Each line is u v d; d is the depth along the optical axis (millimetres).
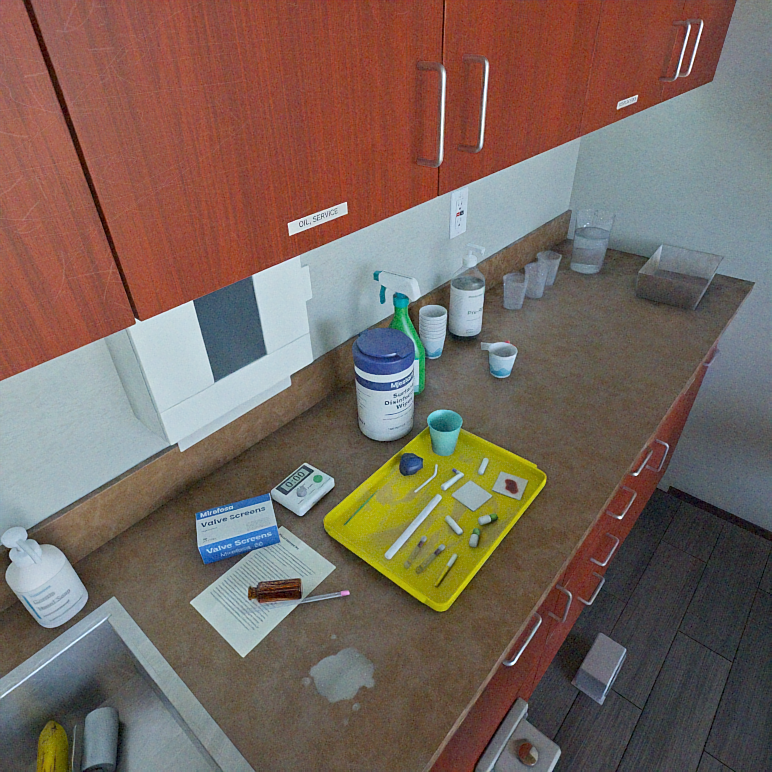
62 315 381
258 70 424
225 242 460
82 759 722
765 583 1752
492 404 1127
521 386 1175
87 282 385
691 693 1487
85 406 766
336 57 476
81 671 760
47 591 710
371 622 742
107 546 860
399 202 617
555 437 1038
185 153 405
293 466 995
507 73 684
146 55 359
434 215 1241
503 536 839
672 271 1617
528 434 1047
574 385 1172
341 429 1076
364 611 756
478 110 667
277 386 958
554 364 1240
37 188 340
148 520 901
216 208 442
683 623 1651
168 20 362
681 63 1167
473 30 603
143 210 397
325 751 617
